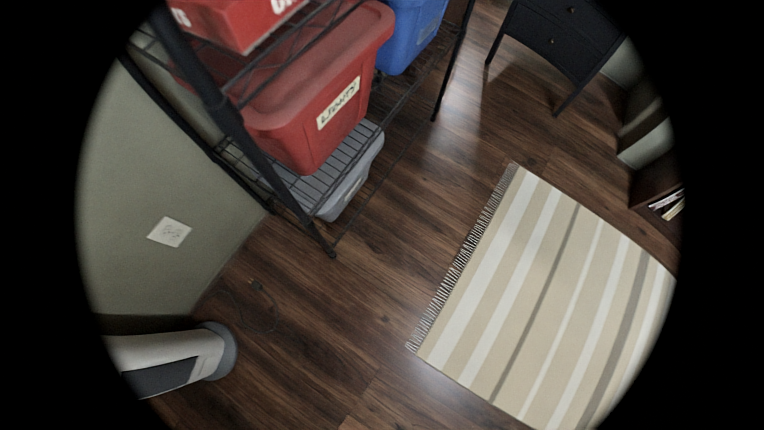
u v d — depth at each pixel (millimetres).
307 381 854
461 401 847
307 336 901
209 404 809
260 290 944
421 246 1017
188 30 236
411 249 1012
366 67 478
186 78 183
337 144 604
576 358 890
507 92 1282
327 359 880
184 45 161
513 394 850
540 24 1006
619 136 1234
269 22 232
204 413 797
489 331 919
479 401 847
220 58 389
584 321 934
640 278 992
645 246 1045
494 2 1537
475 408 840
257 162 310
